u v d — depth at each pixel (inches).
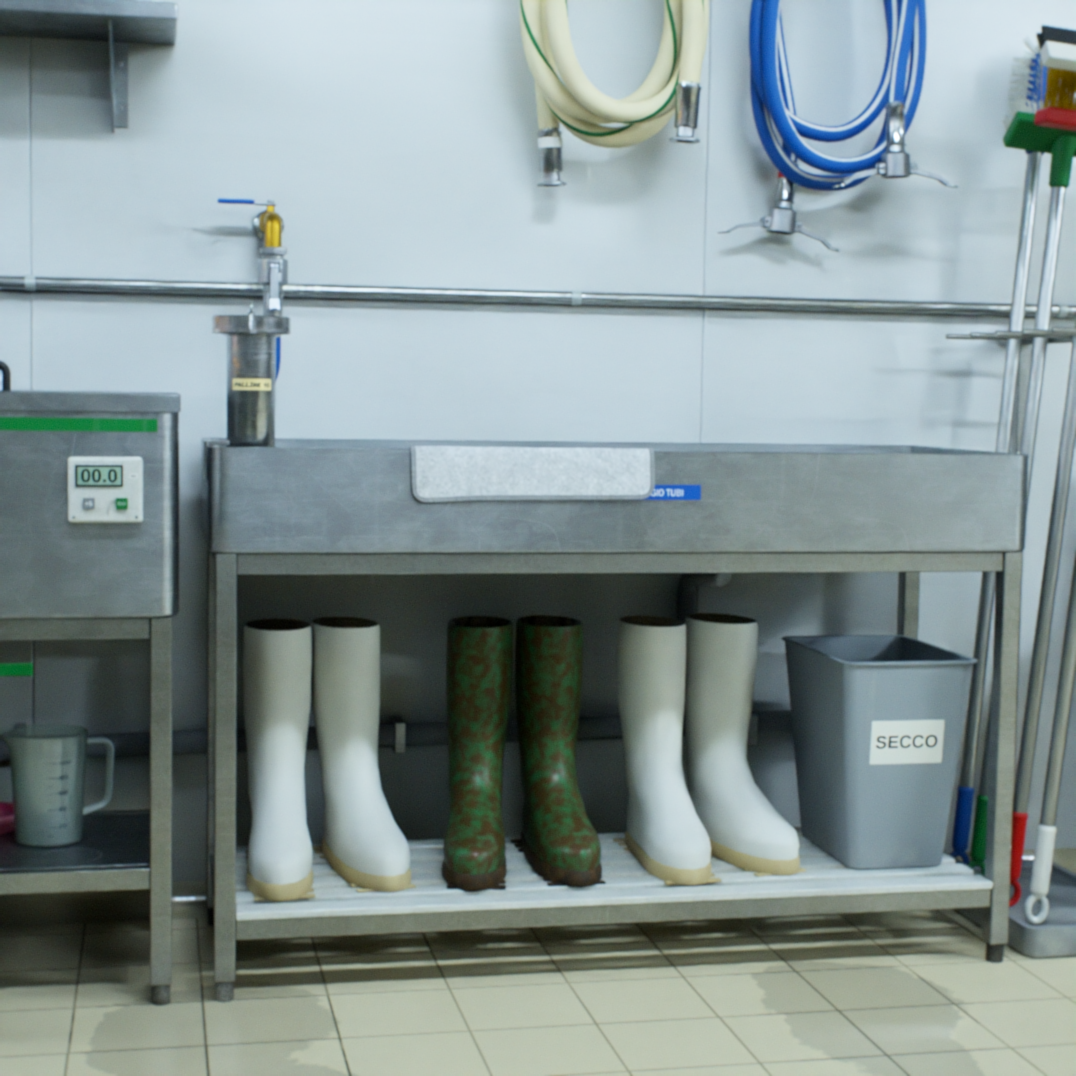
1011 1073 94.59
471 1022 100.86
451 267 121.50
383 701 122.97
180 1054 95.33
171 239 117.71
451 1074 93.18
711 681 117.53
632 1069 94.27
